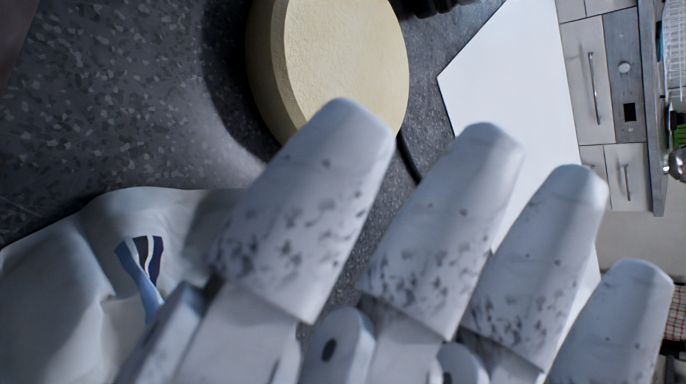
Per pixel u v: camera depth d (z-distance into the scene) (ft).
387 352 0.168
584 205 0.220
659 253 9.320
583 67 6.056
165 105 0.684
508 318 0.202
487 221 0.186
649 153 6.195
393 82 0.979
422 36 1.274
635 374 0.222
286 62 0.736
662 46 5.943
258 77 0.767
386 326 0.169
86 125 0.600
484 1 1.605
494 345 0.204
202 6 0.732
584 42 5.859
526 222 0.224
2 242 0.533
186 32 0.710
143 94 0.658
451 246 0.177
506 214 1.783
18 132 0.543
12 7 0.477
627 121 6.184
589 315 0.239
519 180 1.896
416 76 1.252
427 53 1.297
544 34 2.137
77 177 0.592
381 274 0.177
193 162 0.721
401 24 1.190
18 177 0.544
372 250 1.099
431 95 1.318
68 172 0.584
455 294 0.177
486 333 0.203
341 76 0.844
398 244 0.180
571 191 0.221
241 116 0.793
